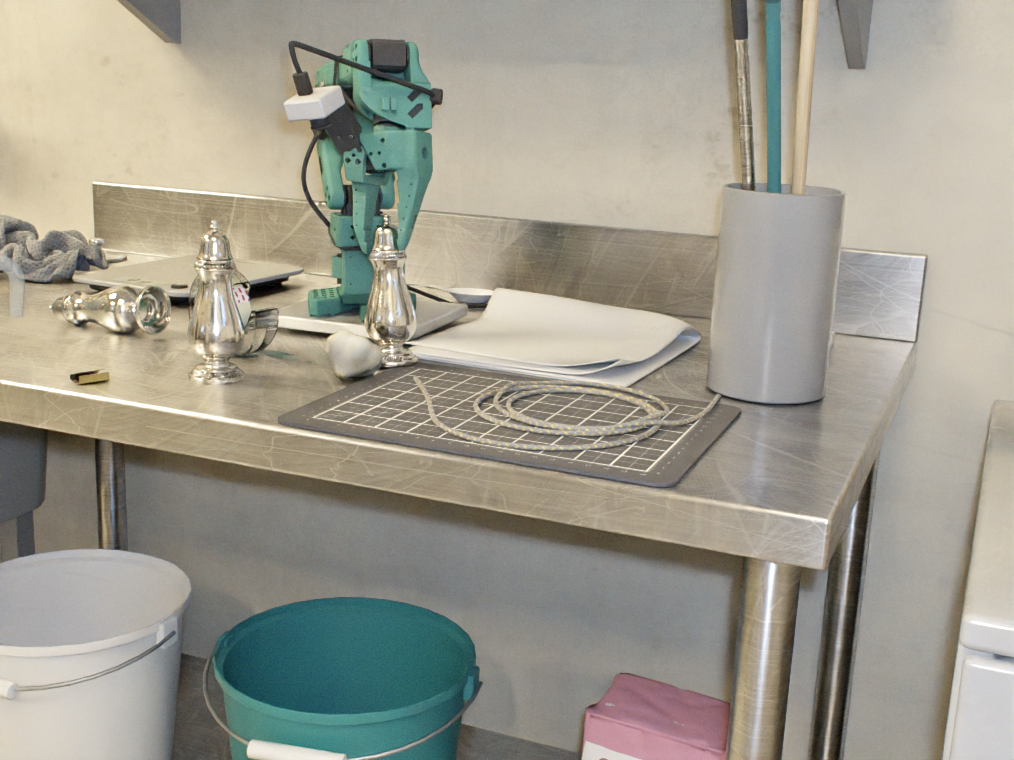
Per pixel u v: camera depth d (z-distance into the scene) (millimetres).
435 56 1443
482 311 1360
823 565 770
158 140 1615
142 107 1614
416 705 1147
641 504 808
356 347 1025
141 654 1267
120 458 1689
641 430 923
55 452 1797
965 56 1228
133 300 1167
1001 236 1250
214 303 1003
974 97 1233
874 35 1256
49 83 1663
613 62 1364
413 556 1598
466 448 863
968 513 1319
